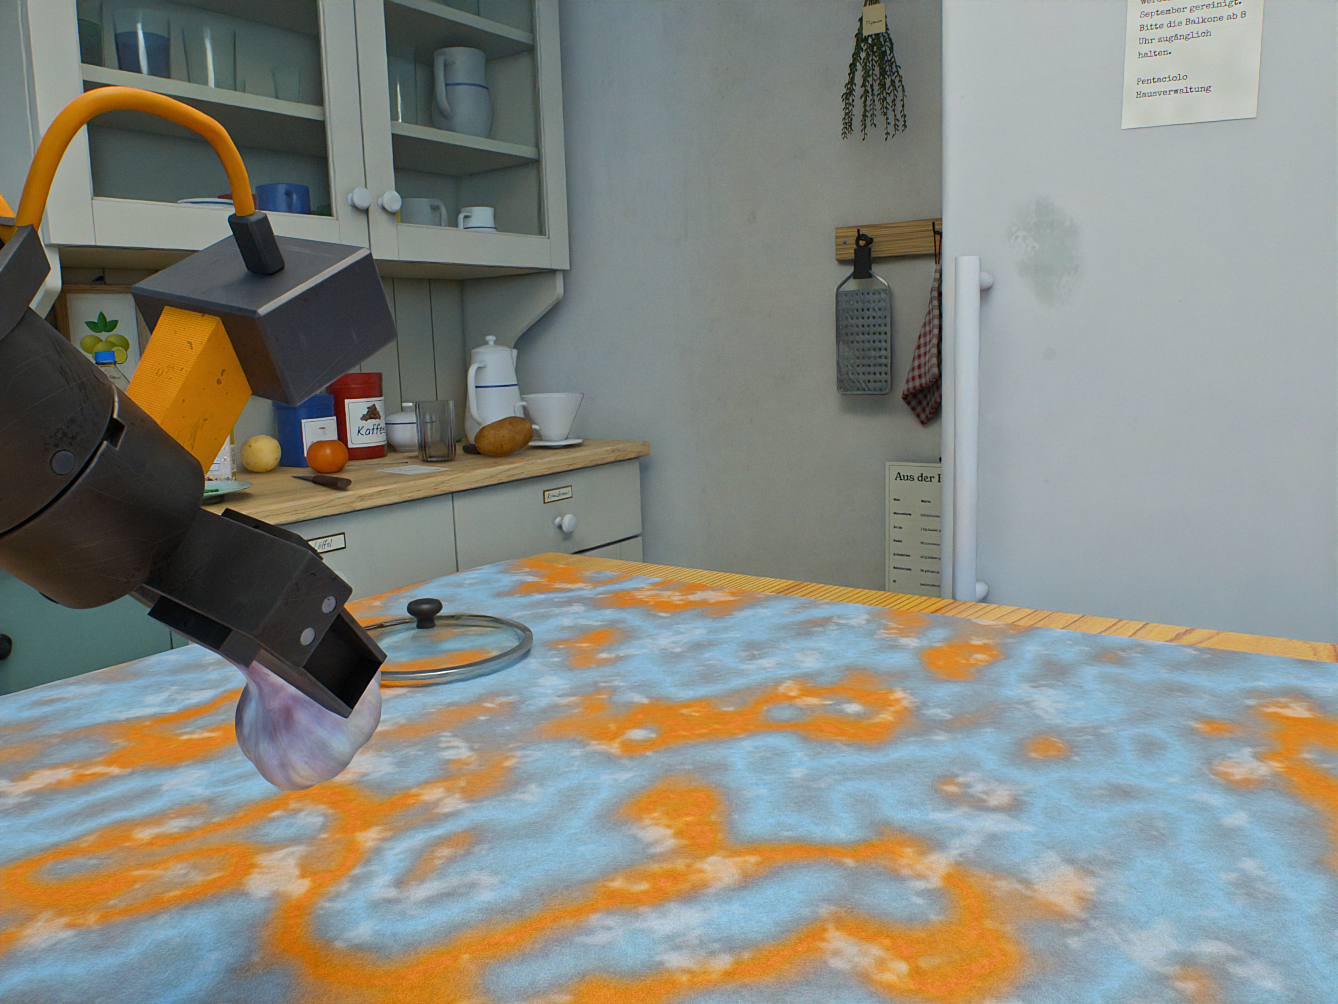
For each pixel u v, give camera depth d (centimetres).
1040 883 42.7
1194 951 37.4
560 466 174.9
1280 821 47.0
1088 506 94.1
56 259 123.2
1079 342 92.5
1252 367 84.8
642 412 202.2
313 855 47.3
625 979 37.3
